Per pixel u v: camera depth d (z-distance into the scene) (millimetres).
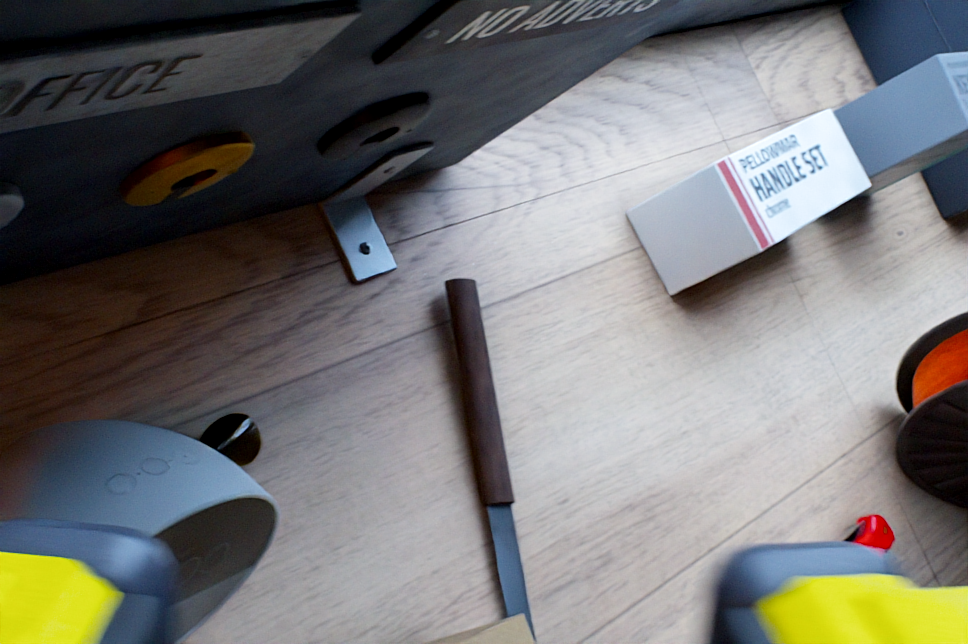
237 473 518
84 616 83
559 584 740
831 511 923
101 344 611
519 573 718
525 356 784
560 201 852
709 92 1004
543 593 730
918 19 1141
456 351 740
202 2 379
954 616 87
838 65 1148
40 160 446
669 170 938
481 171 814
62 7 340
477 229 795
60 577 85
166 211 589
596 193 877
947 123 950
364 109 574
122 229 584
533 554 736
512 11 514
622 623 761
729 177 844
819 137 933
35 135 421
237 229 683
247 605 614
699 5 954
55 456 501
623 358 839
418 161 733
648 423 833
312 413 674
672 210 867
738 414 894
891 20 1156
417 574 681
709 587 93
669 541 809
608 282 854
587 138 891
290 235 703
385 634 656
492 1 490
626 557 781
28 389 581
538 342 795
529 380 779
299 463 658
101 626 84
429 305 749
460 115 670
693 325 895
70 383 595
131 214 567
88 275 619
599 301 843
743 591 91
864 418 988
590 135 894
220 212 637
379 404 703
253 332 667
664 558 801
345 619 644
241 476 518
